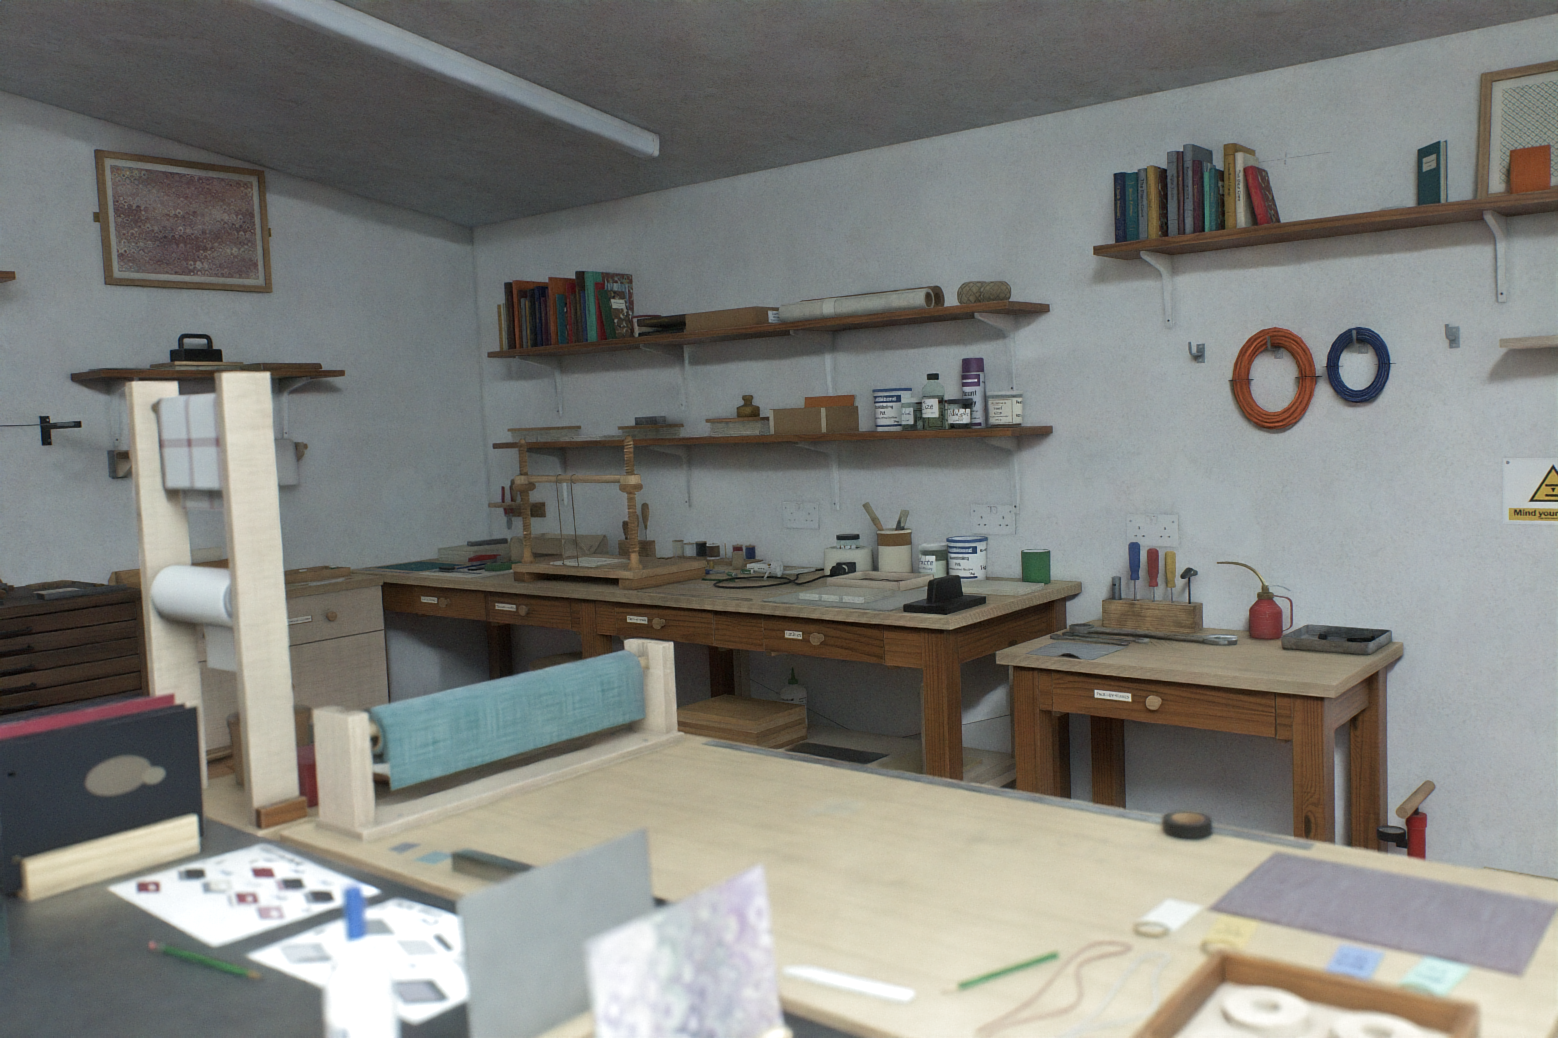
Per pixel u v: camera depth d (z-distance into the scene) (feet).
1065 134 11.714
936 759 10.512
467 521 17.114
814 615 11.061
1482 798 9.999
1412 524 10.151
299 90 12.262
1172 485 11.356
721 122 12.506
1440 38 9.746
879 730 13.589
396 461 16.263
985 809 5.844
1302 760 9.081
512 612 13.798
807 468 13.903
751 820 5.824
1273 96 10.544
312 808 6.293
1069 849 5.275
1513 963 4.066
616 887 3.665
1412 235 9.979
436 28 10.623
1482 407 9.774
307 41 11.050
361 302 15.847
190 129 13.621
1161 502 11.432
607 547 15.741
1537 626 9.665
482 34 10.695
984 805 5.903
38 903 4.862
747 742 12.602
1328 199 10.343
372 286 15.961
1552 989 3.884
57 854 4.959
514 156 13.936
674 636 12.298
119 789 5.171
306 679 14.144
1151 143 11.219
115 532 13.635
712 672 14.585
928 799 6.029
